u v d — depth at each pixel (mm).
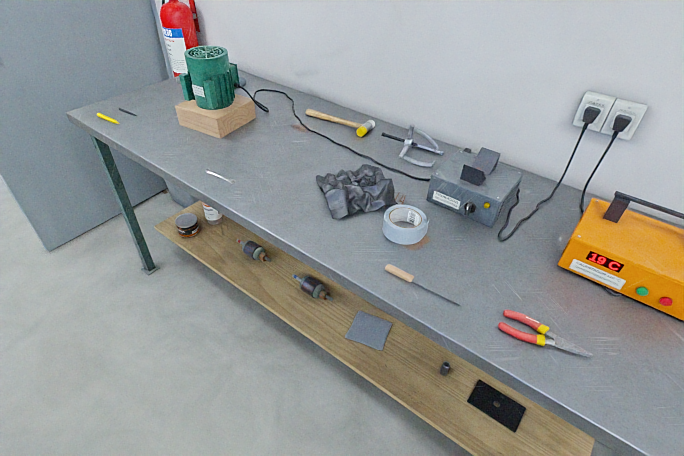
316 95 1731
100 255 2226
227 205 1151
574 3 1030
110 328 1874
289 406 1618
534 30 1114
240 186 1223
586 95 1087
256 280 1821
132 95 1698
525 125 1258
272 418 1580
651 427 707
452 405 1409
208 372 1720
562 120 1186
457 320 869
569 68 1108
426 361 1535
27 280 2080
